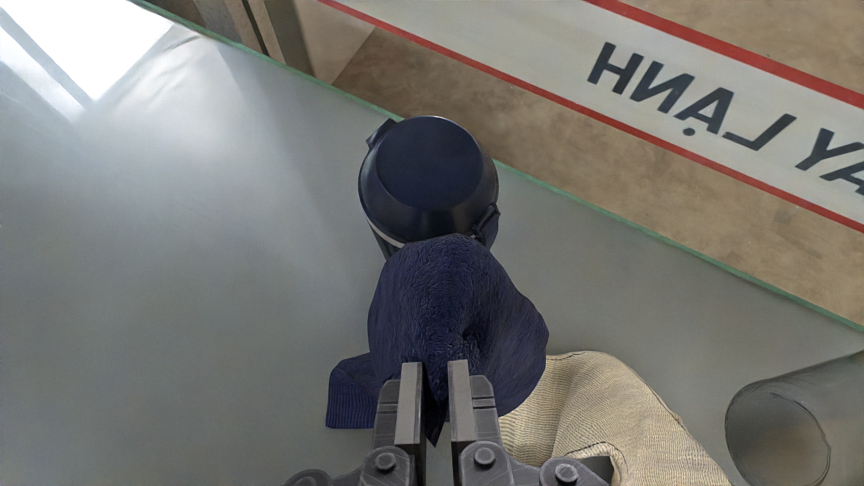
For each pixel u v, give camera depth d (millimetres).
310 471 113
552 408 323
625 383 313
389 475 110
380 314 203
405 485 107
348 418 315
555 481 106
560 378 330
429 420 144
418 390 139
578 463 110
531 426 317
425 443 143
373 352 211
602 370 314
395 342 177
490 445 116
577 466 109
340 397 317
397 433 124
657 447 316
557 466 108
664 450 315
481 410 135
